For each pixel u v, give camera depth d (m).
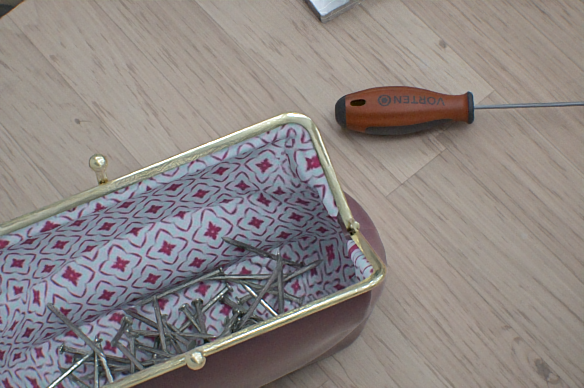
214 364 0.607
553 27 0.777
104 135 0.775
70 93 0.788
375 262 0.615
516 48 0.774
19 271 0.676
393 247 0.733
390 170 0.751
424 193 0.744
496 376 0.700
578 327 0.707
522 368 0.701
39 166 0.771
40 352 0.724
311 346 0.628
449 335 0.711
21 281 0.681
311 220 0.710
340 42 0.785
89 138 0.775
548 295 0.715
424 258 0.729
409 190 0.745
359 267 0.625
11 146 0.777
